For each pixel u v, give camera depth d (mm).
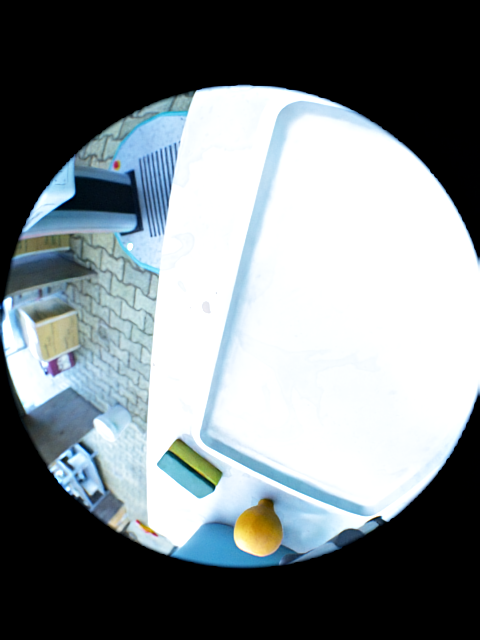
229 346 215
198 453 318
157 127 659
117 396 1889
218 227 182
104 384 1905
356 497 233
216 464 312
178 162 172
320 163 135
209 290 207
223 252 188
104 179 653
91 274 1362
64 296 1667
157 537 3836
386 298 151
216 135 154
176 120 629
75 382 2170
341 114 109
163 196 752
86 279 1478
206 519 417
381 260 144
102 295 1464
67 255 1471
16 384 3764
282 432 235
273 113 118
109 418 1741
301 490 240
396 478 203
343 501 233
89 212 623
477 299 125
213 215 179
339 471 227
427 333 148
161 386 289
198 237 192
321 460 231
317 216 149
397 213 130
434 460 169
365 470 214
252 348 210
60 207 530
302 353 192
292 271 170
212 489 288
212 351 205
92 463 2710
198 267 203
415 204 123
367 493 225
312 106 112
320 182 140
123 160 753
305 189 145
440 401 160
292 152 139
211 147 159
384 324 158
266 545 228
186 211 187
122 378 1741
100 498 3250
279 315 187
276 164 142
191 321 229
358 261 150
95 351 1760
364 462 211
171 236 201
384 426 188
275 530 244
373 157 122
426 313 144
